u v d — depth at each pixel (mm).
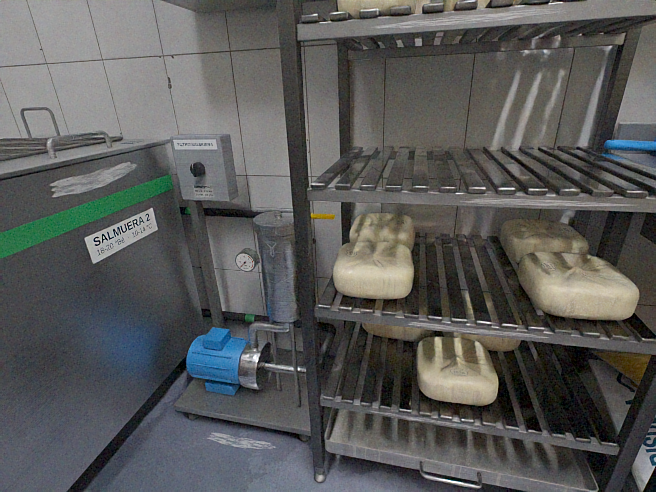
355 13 616
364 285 785
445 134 1072
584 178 650
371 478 1053
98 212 948
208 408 1205
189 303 1370
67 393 894
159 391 1394
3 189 727
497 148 1054
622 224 985
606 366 1083
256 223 955
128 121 1302
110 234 991
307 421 1144
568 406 859
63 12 1196
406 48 964
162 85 1217
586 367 1217
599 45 868
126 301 1063
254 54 1107
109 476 1087
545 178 663
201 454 1143
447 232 1191
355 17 625
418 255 1019
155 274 1177
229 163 1143
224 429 1225
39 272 808
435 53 953
